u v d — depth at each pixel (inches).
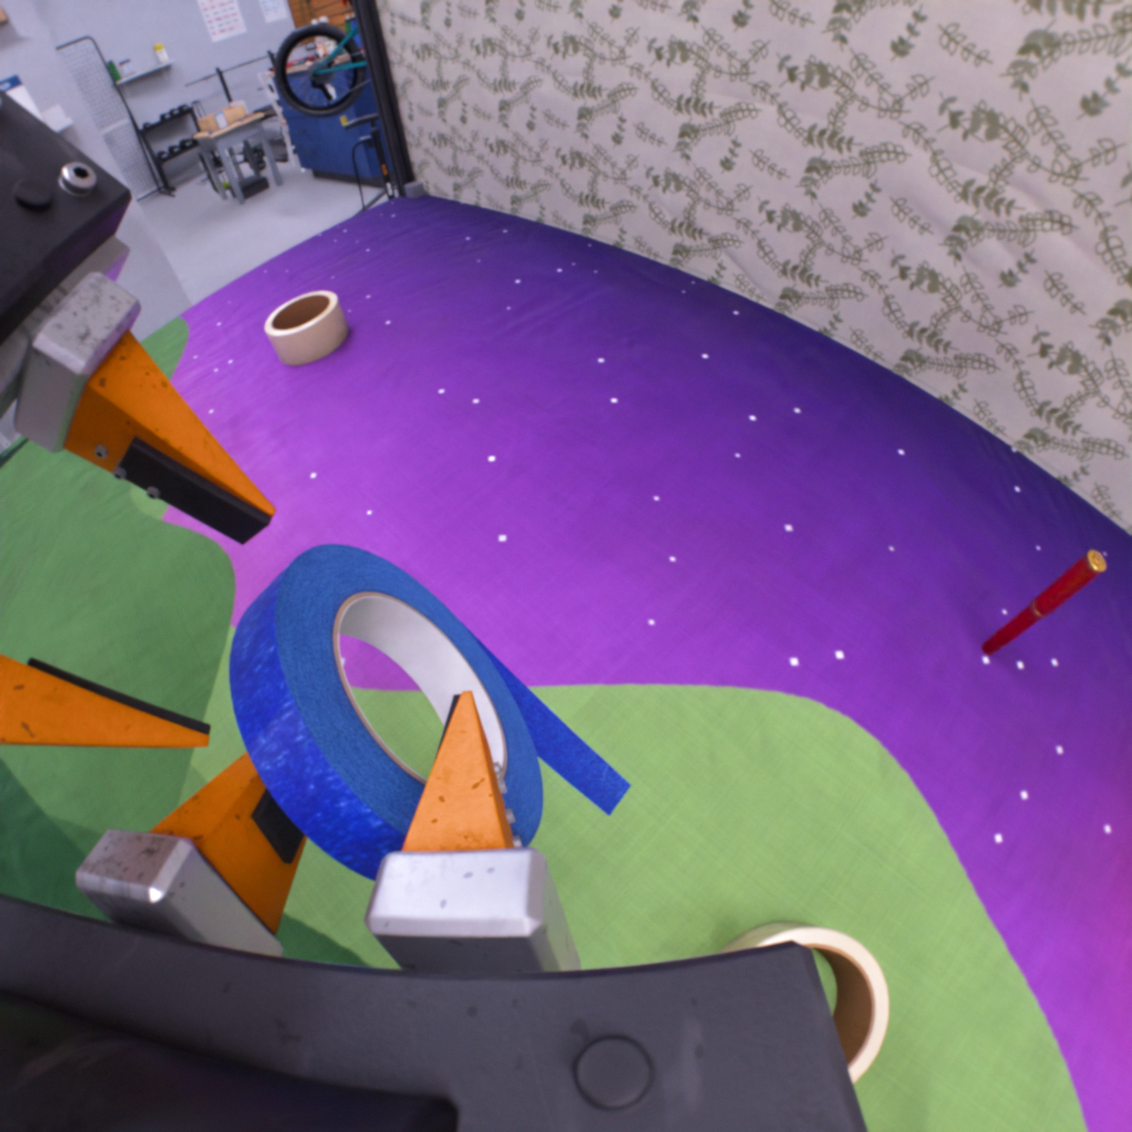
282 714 3.05
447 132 28.25
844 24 11.60
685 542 16.22
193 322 27.43
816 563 15.57
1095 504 16.05
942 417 18.88
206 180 156.50
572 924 10.87
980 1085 7.50
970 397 18.23
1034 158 10.67
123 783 12.69
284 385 22.12
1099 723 11.79
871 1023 7.58
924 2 9.60
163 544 17.62
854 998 8.53
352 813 3.01
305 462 19.18
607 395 19.95
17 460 22.38
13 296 2.00
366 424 20.02
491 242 28.24
